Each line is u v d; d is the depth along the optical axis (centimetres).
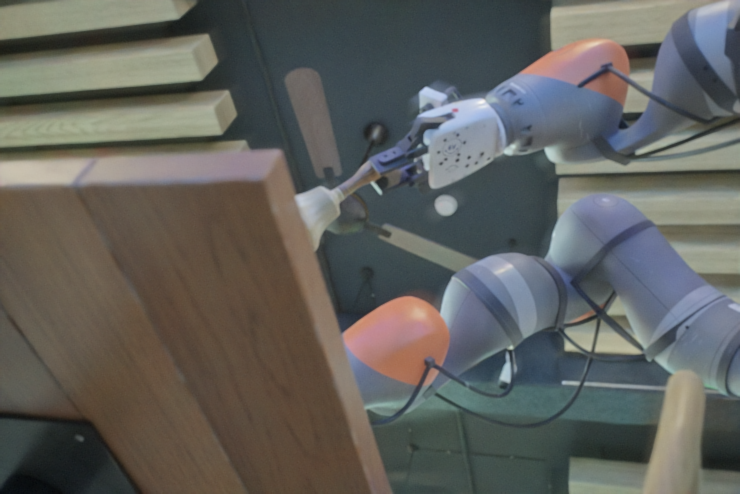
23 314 53.3
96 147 393.3
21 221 46.0
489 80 309.4
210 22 323.8
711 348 90.5
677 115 82.6
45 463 68.8
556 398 363.7
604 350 356.6
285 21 314.3
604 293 109.1
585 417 368.1
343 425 52.7
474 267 102.2
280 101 343.2
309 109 261.7
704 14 78.4
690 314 93.9
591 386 354.1
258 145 364.6
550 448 476.1
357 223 289.7
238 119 356.6
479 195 351.6
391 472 546.0
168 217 42.4
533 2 282.4
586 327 354.7
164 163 42.2
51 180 43.4
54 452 66.6
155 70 309.2
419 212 368.1
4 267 49.8
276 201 40.0
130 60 308.9
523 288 99.1
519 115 87.0
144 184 41.0
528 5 283.7
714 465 425.3
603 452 447.0
